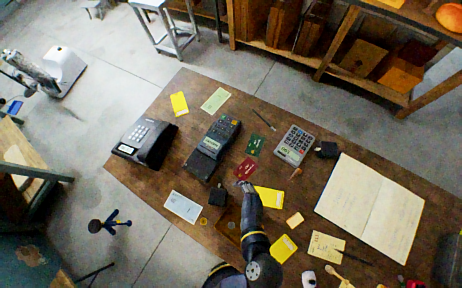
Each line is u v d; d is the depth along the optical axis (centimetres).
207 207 55.7
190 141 64.7
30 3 365.6
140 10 261.5
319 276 45.3
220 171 59.6
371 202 50.0
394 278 42.3
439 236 43.8
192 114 68.9
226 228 52.7
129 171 62.8
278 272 26.7
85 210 150.4
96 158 169.1
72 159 171.8
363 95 165.4
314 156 58.2
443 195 48.3
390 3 89.1
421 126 147.2
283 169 57.7
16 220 128.3
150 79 199.8
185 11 215.3
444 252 39.8
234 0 146.3
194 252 130.6
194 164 57.6
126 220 144.1
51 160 174.4
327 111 162.8
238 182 45.3
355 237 47.6
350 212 49.4
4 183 144.1
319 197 53.0
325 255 47.0
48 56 189.8
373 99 162.7
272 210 53.4
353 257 45.2
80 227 145.0
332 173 54.9
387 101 160.4
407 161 137.5
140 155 53.8
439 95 110.9
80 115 192.5
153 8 143.7
